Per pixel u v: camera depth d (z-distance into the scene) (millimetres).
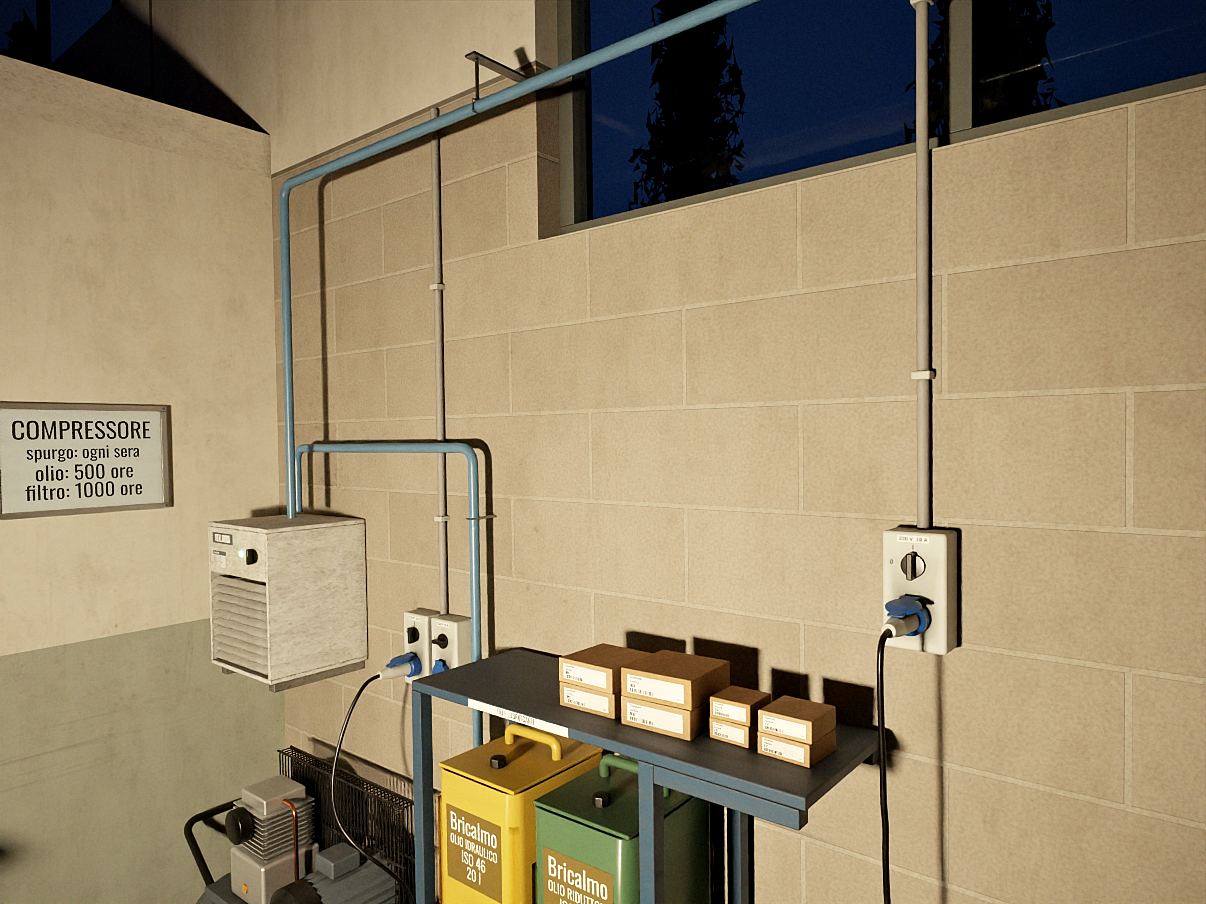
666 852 1390
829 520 1402
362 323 2280
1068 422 1164
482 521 1980
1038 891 1208
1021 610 1211
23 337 2059
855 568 1375
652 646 1657
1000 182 1212
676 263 1591
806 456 1426
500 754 1658
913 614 1215
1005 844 1235
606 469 1722
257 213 2542
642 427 1657
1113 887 1145
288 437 2197
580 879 1372
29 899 2078
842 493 1385
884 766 1140
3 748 2032
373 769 2312
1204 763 1074
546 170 1850
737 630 1527
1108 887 1149
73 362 2147
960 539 1264
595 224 1817
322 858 1944
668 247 1602
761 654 1496
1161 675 1101
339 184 2333
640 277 1648
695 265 1562
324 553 2195
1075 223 1150
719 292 1530
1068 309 1159
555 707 1468
